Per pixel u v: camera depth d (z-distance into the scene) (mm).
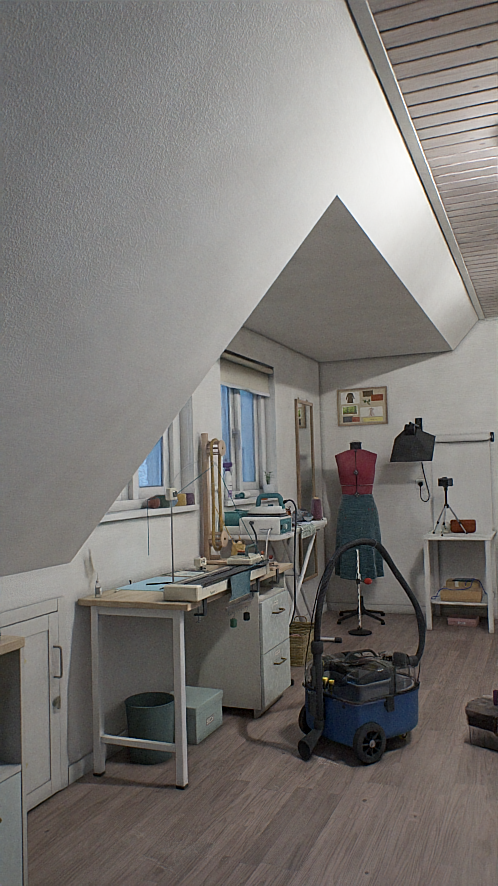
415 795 2734
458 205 3422
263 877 2207
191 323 2426
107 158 1635
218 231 2177
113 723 3245
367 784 2842
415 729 3429
